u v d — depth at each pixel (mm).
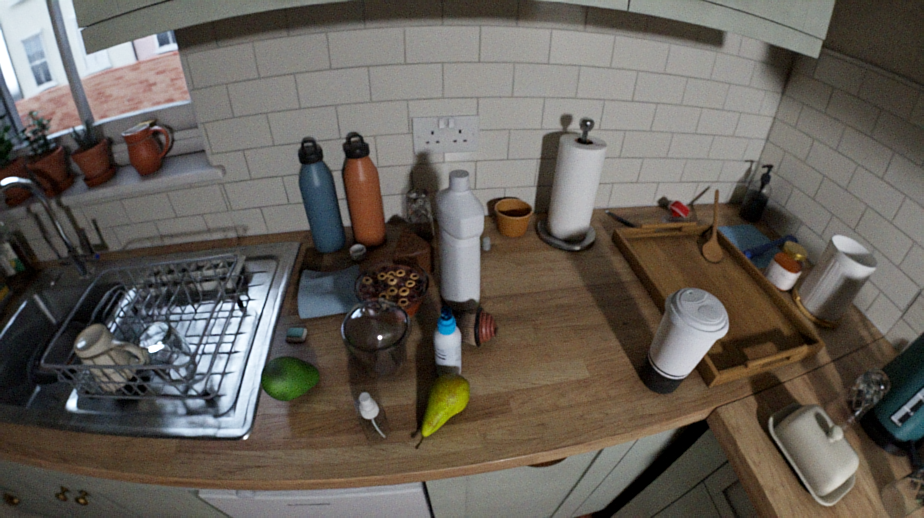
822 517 350
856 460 359
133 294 676
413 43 670
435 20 650
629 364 592
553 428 504
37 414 407
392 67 692
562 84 771
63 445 383
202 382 531
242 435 462
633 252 786
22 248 704
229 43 592
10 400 507
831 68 674
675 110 847
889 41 504
